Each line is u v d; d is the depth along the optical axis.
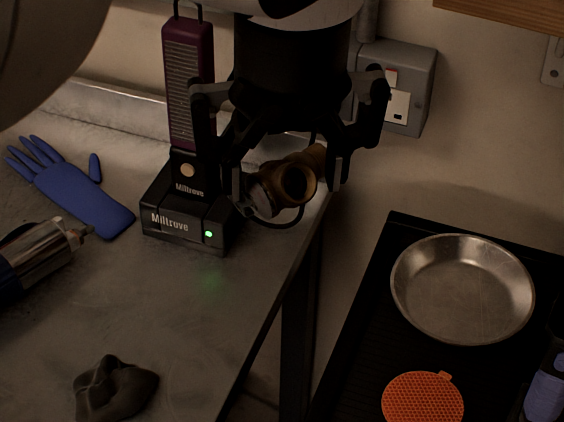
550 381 0.666
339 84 0.587
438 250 0.902
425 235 0.939
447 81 0.880
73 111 1.066
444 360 0.823
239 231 0.935
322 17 0.505
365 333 0.847
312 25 0.507
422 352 0.830
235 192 0.646
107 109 1.043
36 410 0.775
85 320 0.852
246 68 0.554
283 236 0.939
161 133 1.038
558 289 0.888
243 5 0.398
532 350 0.832
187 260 0.912
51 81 0.204
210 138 0.601
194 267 0.905
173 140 0.861
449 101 0.895
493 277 0.892
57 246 0.865
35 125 1.067
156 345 0.833
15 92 0.189
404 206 1.016
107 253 0.916
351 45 0.857
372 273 0.890
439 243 0.901
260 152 1.002
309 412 0.771
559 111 0.853
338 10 0.507
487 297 0.873
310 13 0.501
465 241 0.901
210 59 0.795
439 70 0.874
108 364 0.775
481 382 0.805
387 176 0.995
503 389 0.799
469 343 0.802
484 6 0.588
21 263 0.839
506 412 0.781
